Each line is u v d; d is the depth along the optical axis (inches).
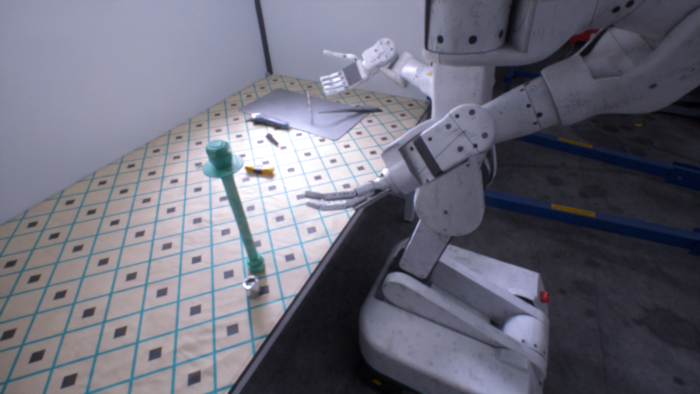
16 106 36.12
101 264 33.00
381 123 53.72
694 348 53.76
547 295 46.00
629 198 81.50
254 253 30.54
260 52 67.19
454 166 22.21
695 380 50.16
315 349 54.93
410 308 43.08
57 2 36.89
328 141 49.84
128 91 46.20
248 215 37.94
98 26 40.97
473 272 44.64
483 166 32.61
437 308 40.49
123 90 45.57
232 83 62.73
